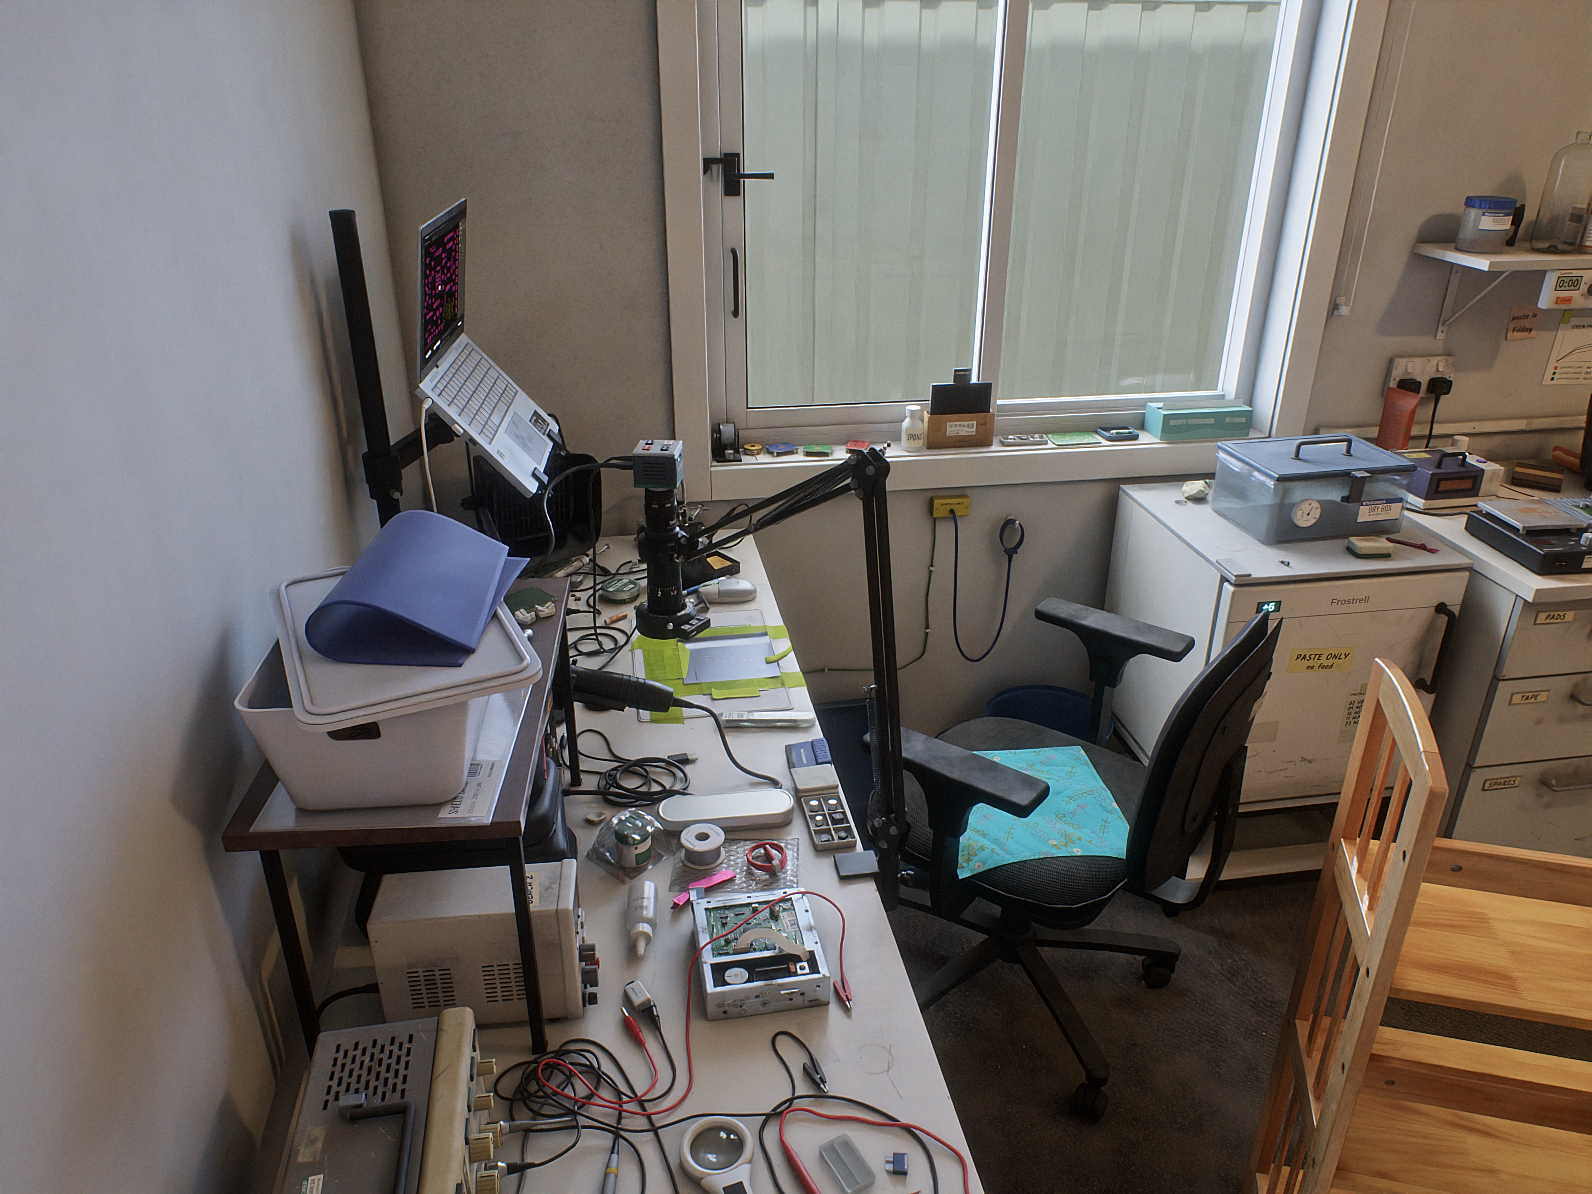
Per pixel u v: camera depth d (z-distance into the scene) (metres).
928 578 2.509
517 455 1.669
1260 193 2.395
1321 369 2.456
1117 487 2.493
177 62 1.031
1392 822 1.270
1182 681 2.237
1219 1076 2.010
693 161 2.047
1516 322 2.487
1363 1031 1.280
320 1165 0.840
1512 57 2.238
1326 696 2.169
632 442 2.265
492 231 2.056
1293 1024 1.579
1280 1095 1.634
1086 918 1.808
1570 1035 2.098
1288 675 2.132
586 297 2.133
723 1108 1.063
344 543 1.543
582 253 2.099
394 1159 0.845
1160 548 2.289
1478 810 2.228
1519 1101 1.279
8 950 0.656
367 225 1.853
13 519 0.694
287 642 0.994
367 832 0.968
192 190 1.047
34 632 0.710
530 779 1.042
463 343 1.800
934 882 1.793
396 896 1.108
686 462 2.283
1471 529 2.194
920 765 1.712
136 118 0.928
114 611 0.825
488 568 1.101
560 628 1.311
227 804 1.027
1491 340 2.496
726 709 1.697
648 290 2.147
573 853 1.344
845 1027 1.151
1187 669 2.214
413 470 2.127
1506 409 2.577
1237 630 2.069
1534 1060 1.541
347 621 1.014
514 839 1.008
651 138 2.036
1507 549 2.102
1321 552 2.128
